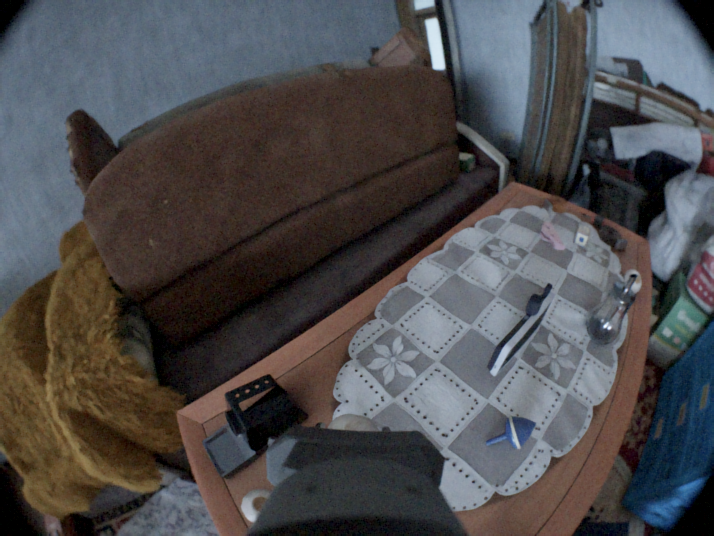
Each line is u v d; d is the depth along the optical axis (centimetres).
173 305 57.4
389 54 97.7
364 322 48.3
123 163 39.9
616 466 31.5
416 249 92.0
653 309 54.8
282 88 56.1
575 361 30.3
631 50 58.5
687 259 38.9
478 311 44.2
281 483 7.8
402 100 75.9
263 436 32.7
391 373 38.5
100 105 58.2
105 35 41.3
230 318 73.0
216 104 49.3
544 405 27.1
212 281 61.3
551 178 105.7
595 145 102.5
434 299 48.7
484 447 25.9
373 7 117.0
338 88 63.4
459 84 210.1
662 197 60.1
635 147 74.6
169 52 68.4
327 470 7.7
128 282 48.4
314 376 40.9
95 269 44.9
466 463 24.6
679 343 36.0
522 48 140.6
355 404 35.3
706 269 23.5
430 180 97.8
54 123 43.8
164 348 66.7
